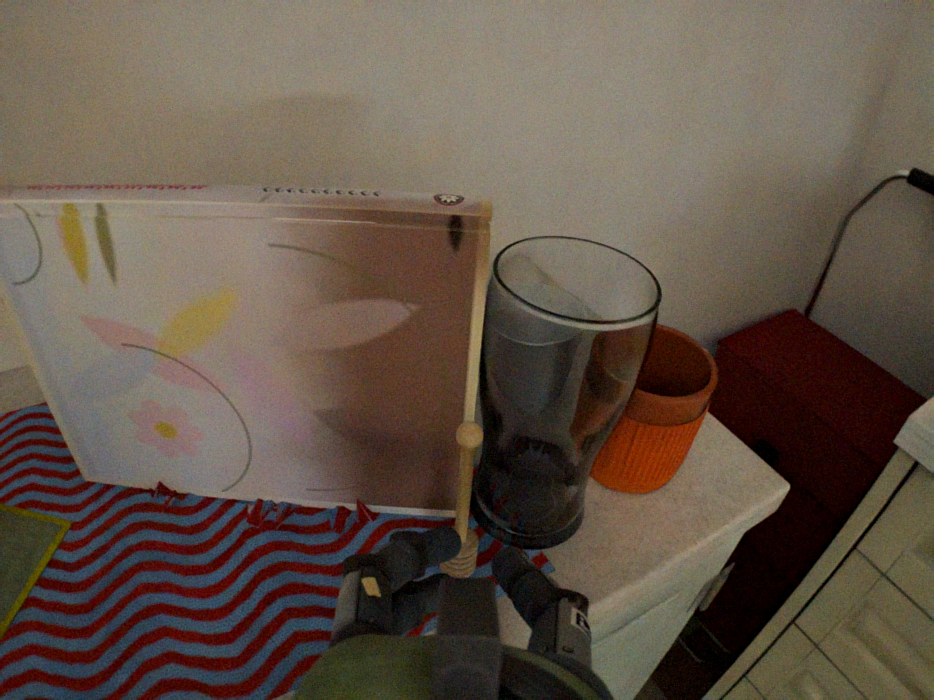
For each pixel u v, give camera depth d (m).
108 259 0.253
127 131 0.390
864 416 0.766
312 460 0.327
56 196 0.239
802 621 0.586
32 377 0.425
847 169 0.919
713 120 0.686
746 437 0.877
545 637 0.185
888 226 0.918
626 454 0.347
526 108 0.550
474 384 0.292
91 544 0.312
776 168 0.808
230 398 0.301
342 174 0.497
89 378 0.296
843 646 0.539
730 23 0.612
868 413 0.772
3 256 0.252
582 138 0.604
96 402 0.307
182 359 0.287
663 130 0.654
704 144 0.702
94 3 0.333
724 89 0.666
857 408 0.780
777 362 0.859
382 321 0.271
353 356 0.283
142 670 0.259
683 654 1.136
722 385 0.897
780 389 0.811
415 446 0.318
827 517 0.784
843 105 0.812
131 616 0.281
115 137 0.388
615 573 0.328
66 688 0.244
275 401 0.302
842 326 1.048
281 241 0.247
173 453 0.329
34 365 0.292
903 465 0.453
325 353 0.282
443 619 0.126
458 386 0.293
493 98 0.527
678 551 0.342
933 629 0.445
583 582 0.323
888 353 0.972
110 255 0.252
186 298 0.265
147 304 0.267
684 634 1.174
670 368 0.384
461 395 0.296
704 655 1.133
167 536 0.325
